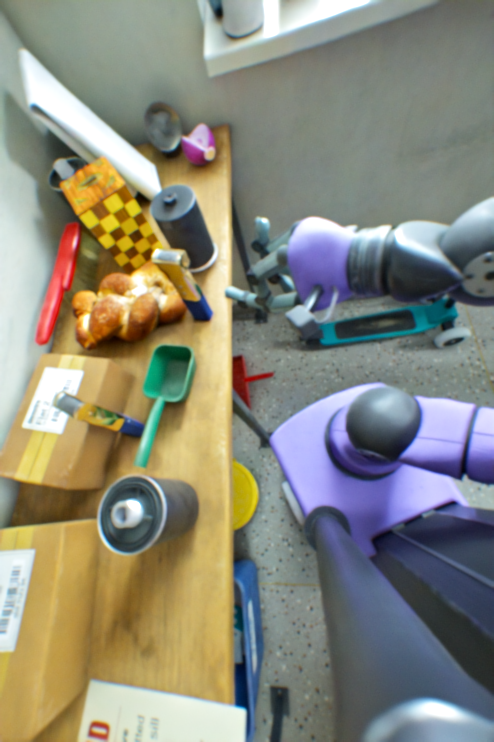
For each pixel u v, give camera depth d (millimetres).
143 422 481
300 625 1003
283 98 666
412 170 824
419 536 461
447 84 660
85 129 519
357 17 497
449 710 75
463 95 680
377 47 602
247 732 713
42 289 567
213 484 427
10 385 487
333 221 973
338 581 191
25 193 552
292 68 622
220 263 561
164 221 443
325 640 978
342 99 672
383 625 121
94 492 457
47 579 353
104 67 616
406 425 403
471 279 211
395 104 686
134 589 400
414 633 117
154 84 639
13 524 465
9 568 366
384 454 420
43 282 570
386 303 1335
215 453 442
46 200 597
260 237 321
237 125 710
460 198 911
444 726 73
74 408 339
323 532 393
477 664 275
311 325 259
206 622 372
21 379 507
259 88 649
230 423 468
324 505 586
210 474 433
